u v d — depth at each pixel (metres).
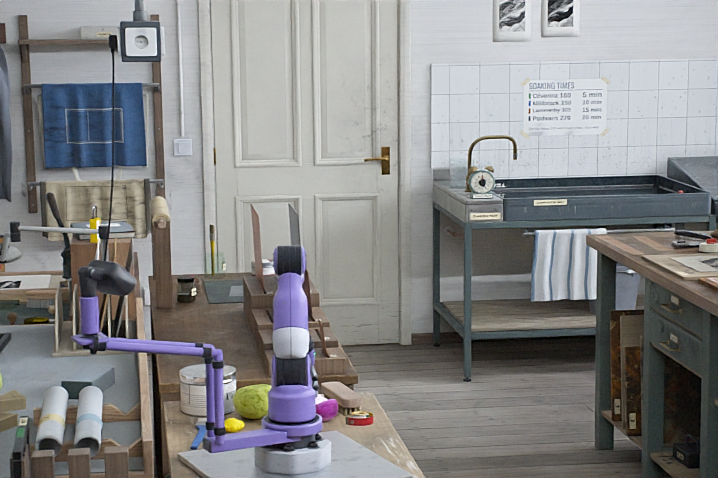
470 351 7.256
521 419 6.647
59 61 7.548
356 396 3.591
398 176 7.893
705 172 7.761
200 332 5.063
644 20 7.924
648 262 5.512
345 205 7.876
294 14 7.668
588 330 7.321
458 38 7.804
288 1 7.664
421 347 7.968
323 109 7.778
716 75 8.015
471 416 6.698
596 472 5.935
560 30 7.868
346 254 7.919
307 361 3.130
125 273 2.964
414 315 8.019
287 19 7.676
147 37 4.459
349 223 7.894
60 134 7.502
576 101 7.933
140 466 3.227
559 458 6.107
